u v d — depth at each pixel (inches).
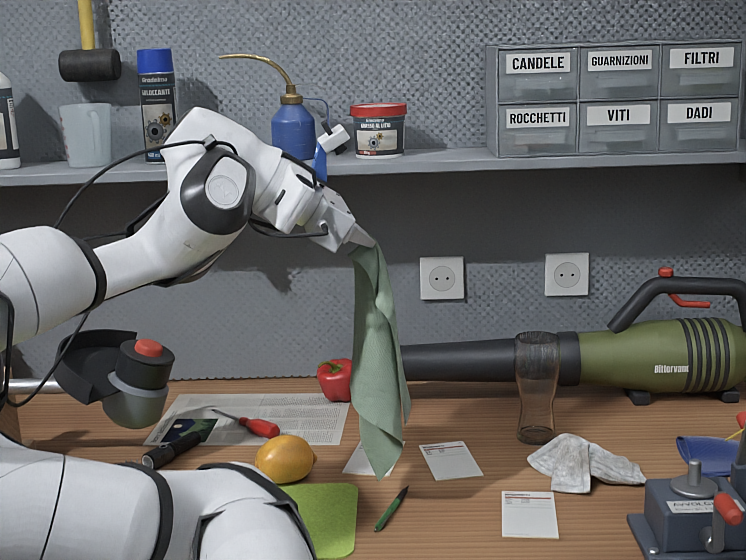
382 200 71.24
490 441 62.12
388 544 49.97
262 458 55.95
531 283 72.62
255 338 74.15
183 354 74.59
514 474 57.36
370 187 71.77
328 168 63.38
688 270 72.12
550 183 70.72
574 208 71.11
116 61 67.41
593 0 67.36
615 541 49.41
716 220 71.12
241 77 69.92
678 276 66.36
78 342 60.05
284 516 36.08
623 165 62.95
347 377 68.42
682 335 65.75
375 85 69.88
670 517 46.60
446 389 71.50
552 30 67.93
